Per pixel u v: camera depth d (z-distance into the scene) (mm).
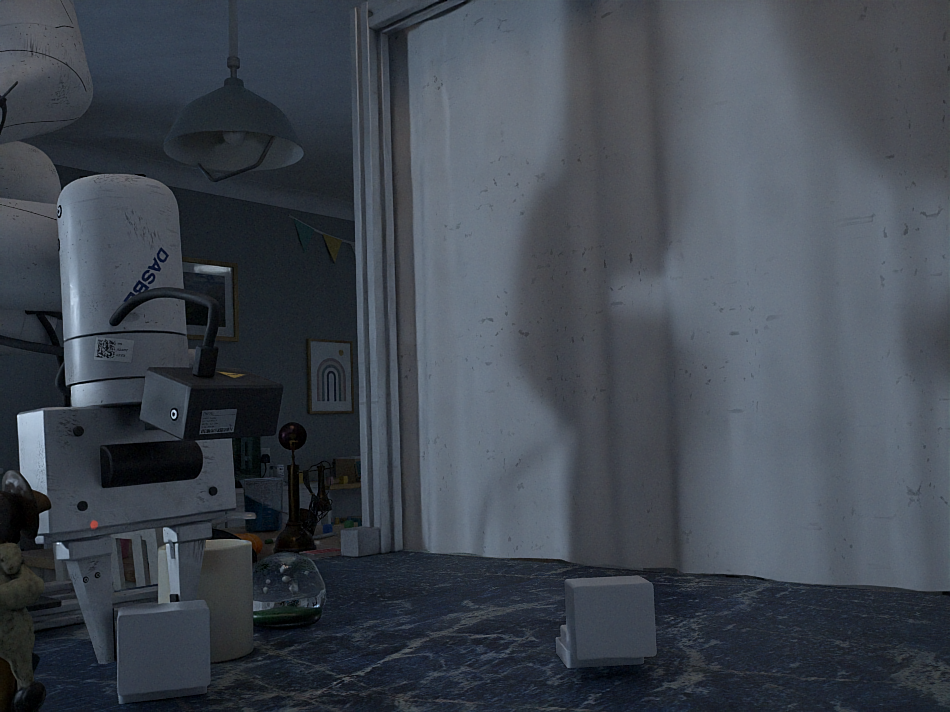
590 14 1141
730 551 996
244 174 4964
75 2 2982
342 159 4759
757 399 975
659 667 618
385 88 1346
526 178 1202
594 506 1105
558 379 1159
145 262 590
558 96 1168
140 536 1567
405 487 1323
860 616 757
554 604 857
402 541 1299
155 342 588
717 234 1022
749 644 674
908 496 870
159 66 3509
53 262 627
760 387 971
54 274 629
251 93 2374
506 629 755
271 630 784
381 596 933
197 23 3161
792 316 945
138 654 552
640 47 1100
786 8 964
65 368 593
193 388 518
